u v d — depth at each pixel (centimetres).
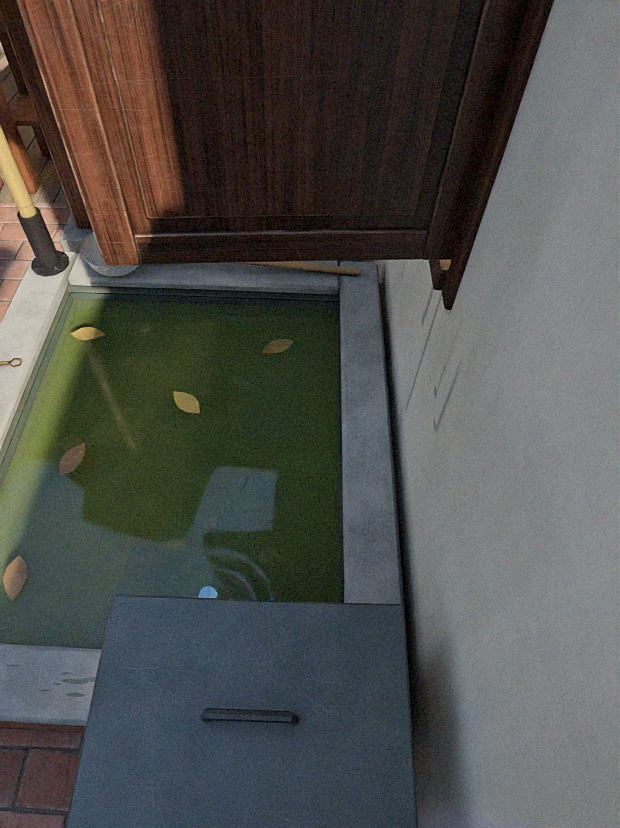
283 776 56.4
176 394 124.0
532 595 47.5
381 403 117.9
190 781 55.8
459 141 61.5
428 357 91.4
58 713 81.5
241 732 58.7
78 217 201.8
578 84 41.8
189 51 52.2
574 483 41.0
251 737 58.5
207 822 53.8
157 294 143.1
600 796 34.9
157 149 60.4
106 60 52.7
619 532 34.8
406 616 100.9
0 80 300.7
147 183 63.8
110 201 65.0
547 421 46.1
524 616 48.9
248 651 63.7
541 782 43.5
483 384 63.0
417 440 97.7
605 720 35.1
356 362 124.4
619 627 34.2
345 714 60.1
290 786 55.9
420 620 89.5
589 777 36.5
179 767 56.6
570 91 43.1
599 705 35.9
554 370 45.1
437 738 75.6
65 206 231.6
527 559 48.9
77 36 50.1
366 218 70.4
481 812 56.7
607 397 36.9
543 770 43.3
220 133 59.4
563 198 44.2
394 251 74.4
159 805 54.5
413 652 93.6
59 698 82.7
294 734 58.8
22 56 154.9
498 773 52.8
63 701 82.5
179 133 59.0
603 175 38.0
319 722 59.5
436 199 68.2
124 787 55.3
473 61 54.3
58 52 51.1
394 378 124.7
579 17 41.6
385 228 71.8
